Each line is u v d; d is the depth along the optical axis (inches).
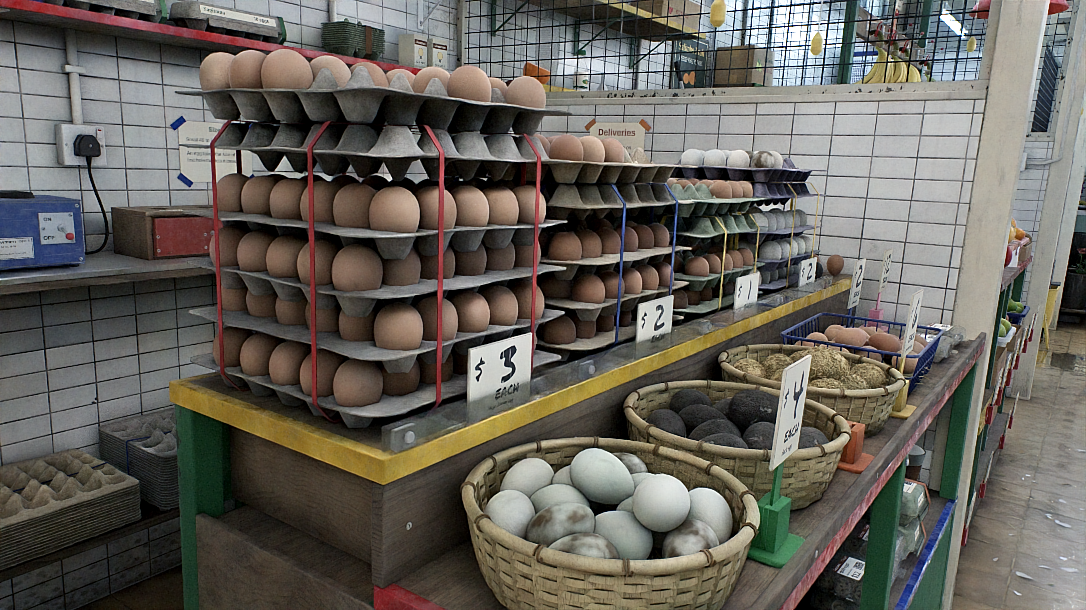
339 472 30.51
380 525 26.06
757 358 50.64
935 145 70.66
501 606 25.75
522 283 33.80
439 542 28.53
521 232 32.97
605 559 22.58
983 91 67.90
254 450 33.84
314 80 28.16
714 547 23.68
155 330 75.88
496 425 30.31
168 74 73.36
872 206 74.45
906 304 73.86
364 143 27.36
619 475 27.37
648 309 40.11
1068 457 124.47
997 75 67.59
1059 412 147.97
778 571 28.74
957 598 81.78
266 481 33.61
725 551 23.55
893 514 45.63
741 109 80.67
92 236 69.97
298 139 29.60
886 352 50.00
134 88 71.07
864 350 50.76
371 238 28.23
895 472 45.23
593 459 27.66
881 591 46.67
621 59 138.43
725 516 26.91
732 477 28.93
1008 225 69.29
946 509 69.79
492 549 24.60
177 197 75.72
